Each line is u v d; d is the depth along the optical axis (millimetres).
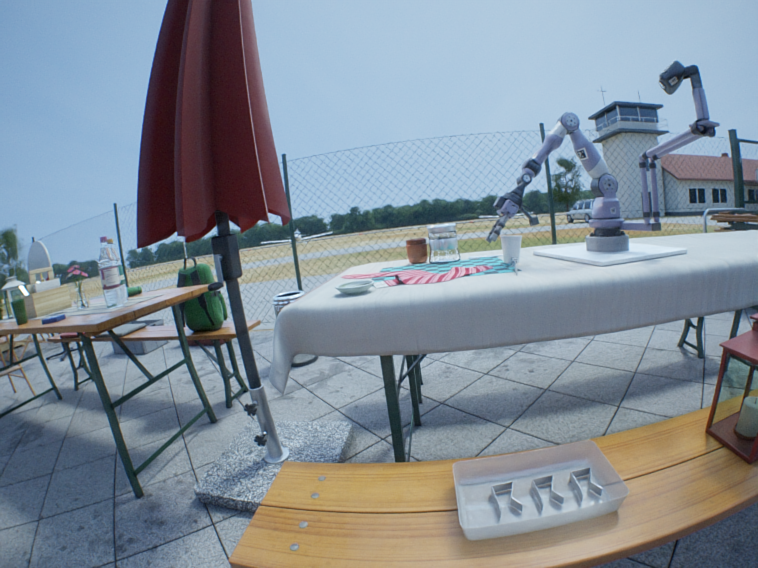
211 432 1509
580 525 375
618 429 1170
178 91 765
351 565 371
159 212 907
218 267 1021
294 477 572
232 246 1065
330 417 1635
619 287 635
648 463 451
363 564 372
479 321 677
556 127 907
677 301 629
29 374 2283
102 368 2490
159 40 820
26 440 1192
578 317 659
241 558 373
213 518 928
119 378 2247
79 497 888
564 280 661
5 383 2002
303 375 2195
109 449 1272
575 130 894
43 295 1164
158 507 941
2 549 471
